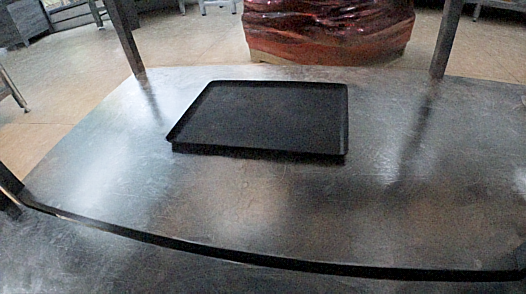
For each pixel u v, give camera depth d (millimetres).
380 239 379
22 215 470
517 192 399
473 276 330
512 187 409
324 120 608
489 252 329
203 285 352
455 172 457
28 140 1075
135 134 649
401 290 316
